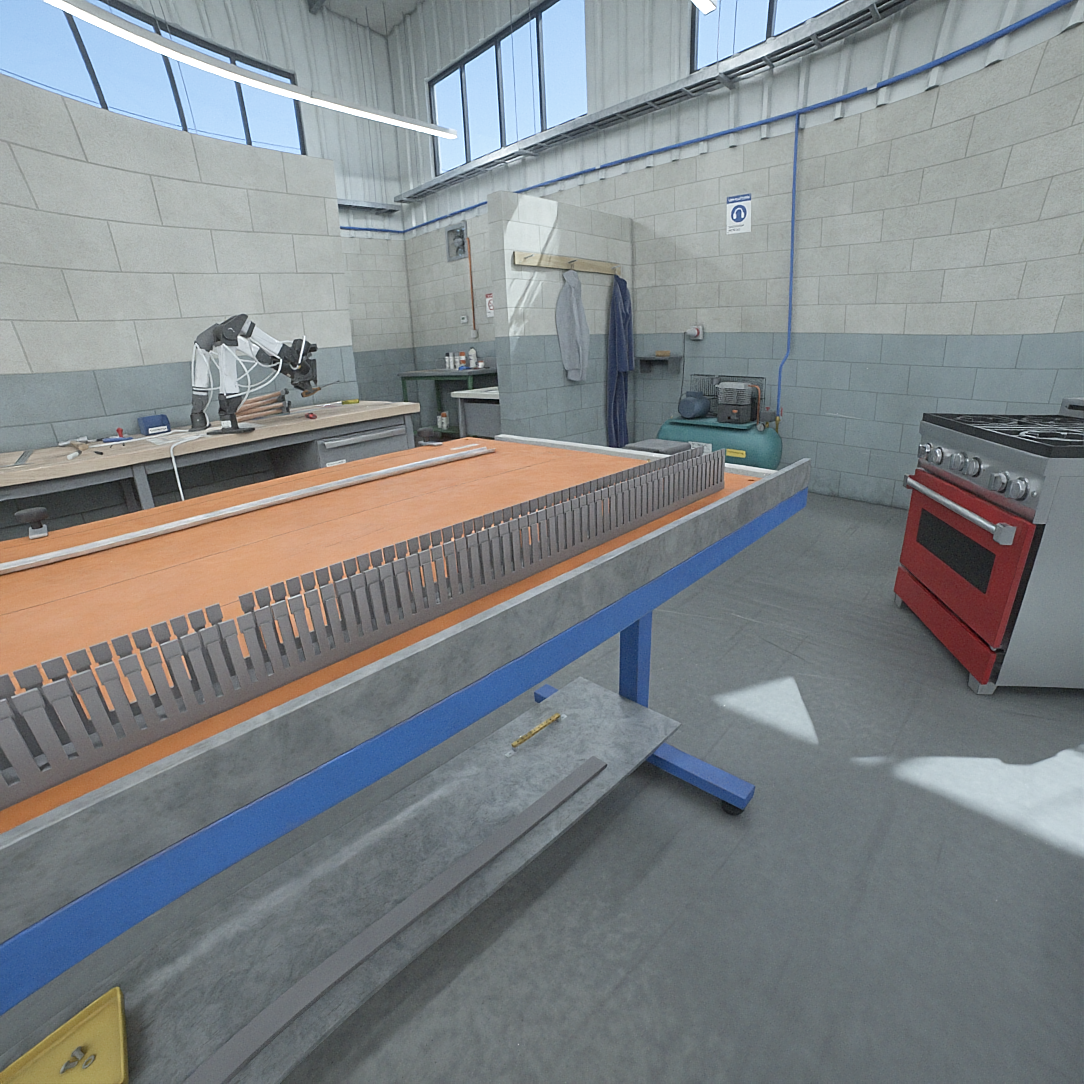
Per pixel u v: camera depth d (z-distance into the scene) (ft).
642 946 3.273
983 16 8.612
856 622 7.122
